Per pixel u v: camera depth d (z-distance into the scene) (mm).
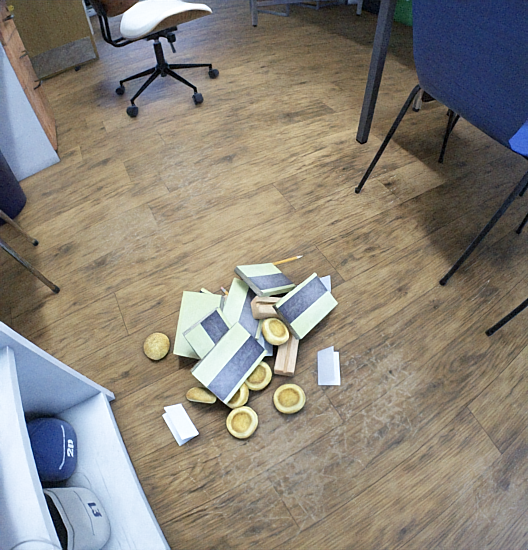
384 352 840
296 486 666
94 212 1139
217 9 2874
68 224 1111
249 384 767
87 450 629
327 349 817
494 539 559
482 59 523
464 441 700
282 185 1193
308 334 872
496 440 693
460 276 969
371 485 660
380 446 709
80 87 1836
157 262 1006
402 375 803
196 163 1276
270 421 749
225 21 2541
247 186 1191
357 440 719
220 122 1451
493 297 925
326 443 718
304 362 830
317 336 869
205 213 1118
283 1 2307
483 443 692
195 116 1493
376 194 1169
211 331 741
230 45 2105
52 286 921
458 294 933
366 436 724
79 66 2037
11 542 277
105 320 895
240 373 740
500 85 526
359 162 1274
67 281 971
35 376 526
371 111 1213
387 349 844
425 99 906
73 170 1296
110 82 1829
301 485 667
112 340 861
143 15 1327
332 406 767
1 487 315
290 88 1652
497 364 805
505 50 461
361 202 1144
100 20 1208
